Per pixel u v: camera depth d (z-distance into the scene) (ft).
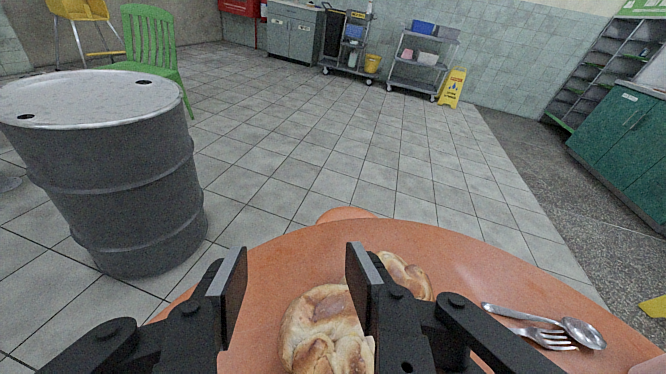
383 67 13.997
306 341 0.810
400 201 5.644
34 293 2.997
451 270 1.411
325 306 0.910
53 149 2.064
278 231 4.372
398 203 5.574
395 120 9.678
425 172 6.872
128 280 3.298
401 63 13.615
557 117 11.703
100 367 0.182
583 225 6.111
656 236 6.268
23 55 7.447
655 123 7.029
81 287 3.136
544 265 4.803
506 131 10.891
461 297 0.257
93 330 0.210
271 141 6.806
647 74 8.383
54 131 1.976
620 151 7.757
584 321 1.292
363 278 0.304
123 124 2.193
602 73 9.976
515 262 1.544
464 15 11.710
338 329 0.861
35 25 7.713
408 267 1.107
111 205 2.537
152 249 3.130
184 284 3.378
